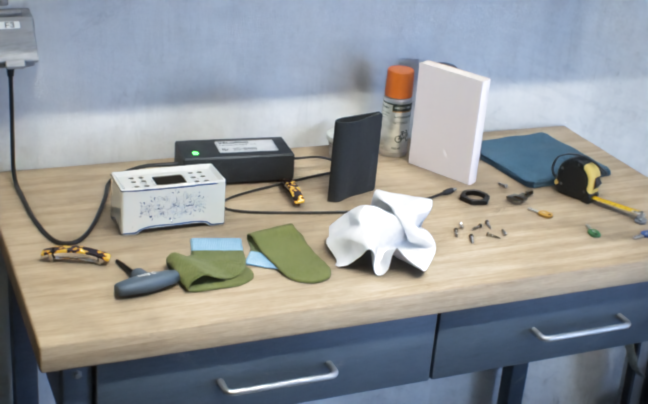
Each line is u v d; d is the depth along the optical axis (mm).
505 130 2178
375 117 1789
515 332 1669
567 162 1880
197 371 1470
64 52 1785
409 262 1575
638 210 1832
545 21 2125
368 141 1795
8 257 1559
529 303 1655
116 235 1634
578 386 2585
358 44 1988
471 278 1595
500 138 2100
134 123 1883
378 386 1606
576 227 1784
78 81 1814
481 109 1858
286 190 1831
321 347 1535
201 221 1676
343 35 1968
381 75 2033
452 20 2043
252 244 1634
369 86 2032
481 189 1897
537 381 2524
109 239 1621
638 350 2434
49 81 1795
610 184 1962
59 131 1836
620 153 2338
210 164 1716
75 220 1670
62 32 1770
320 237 1680
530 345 1692
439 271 1607
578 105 2241
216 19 1863
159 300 1470
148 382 1447
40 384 2020
